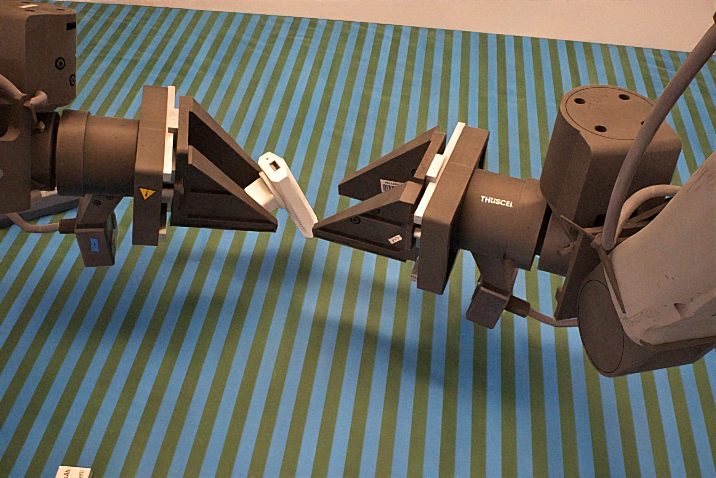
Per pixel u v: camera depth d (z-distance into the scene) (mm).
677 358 389
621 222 369
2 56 430
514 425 507
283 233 635
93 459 481
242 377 530
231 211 530
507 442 497
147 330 558
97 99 771
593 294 408
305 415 509
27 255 610
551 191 426
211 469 479
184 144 477
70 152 468
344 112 762
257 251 619
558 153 410
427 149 475
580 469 484
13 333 553
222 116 753
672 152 386
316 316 571
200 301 579
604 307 396
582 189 392
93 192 494
